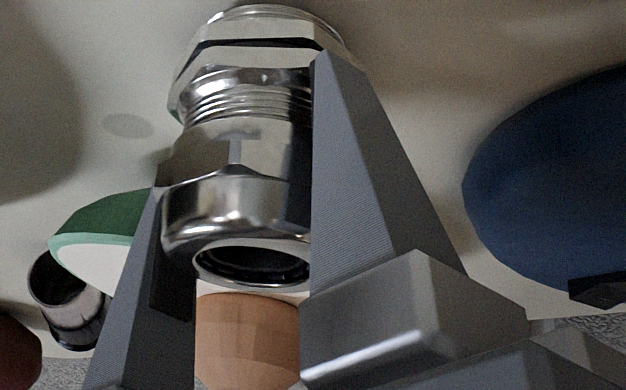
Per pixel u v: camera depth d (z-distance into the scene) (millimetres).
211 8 155
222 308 206
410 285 87
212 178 130
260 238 125
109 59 176
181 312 146
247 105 138
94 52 175
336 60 134
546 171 161
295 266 140
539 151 162
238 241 126
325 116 123
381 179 108
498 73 160
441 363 85
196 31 162
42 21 167
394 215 102
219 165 129
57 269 300
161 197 140
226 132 134
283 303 210
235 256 145
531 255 195
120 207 198
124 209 197
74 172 233
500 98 168
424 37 153
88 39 171
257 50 141
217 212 126
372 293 91
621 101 149
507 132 170
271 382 203
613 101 150
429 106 175
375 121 124
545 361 65
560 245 186
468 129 181
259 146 129
